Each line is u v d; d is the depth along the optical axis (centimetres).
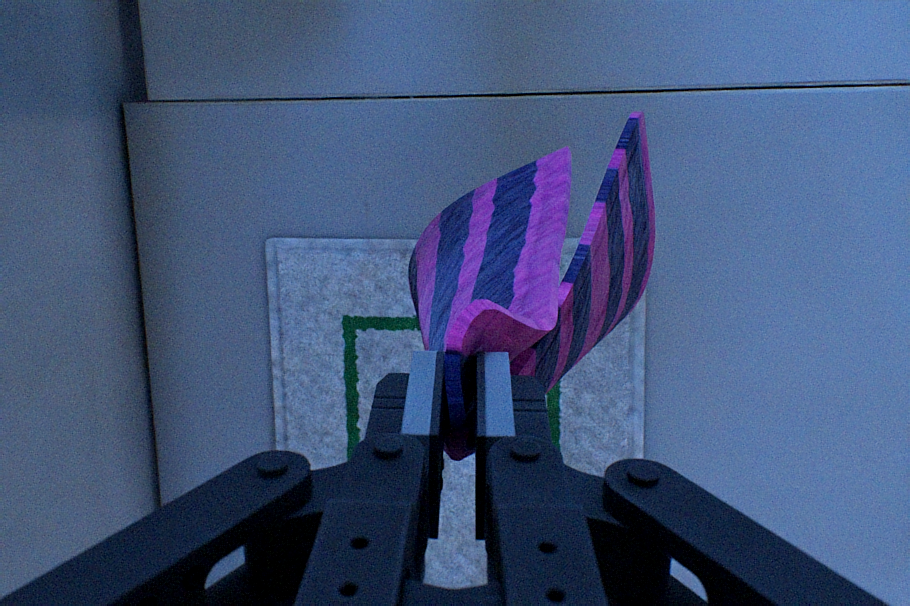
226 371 69.3
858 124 56.0
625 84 58.4
